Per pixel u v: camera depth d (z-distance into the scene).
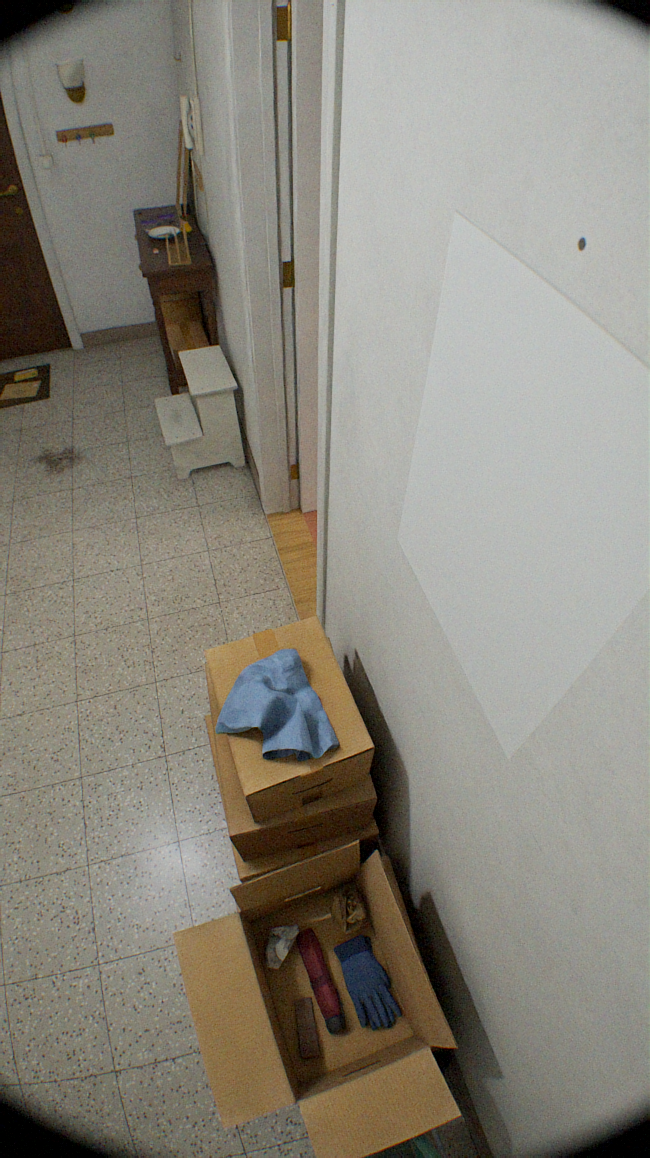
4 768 1.831
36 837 1.697
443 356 0.607
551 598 0.510
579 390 0.410
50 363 3.405
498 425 0.532
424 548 0.789
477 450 0.582
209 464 2.753
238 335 2.273
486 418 0.550
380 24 0.536
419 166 0.552
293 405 2.195
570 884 0.580
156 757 1.889
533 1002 0.740
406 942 0.989
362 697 1.448
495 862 0.785
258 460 2.408
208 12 1.428
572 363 0.410
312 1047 1.093
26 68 2.244
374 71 0.584
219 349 2.634
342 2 0.595
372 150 0.648
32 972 1.452
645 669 0.407
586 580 0.454
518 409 0.493
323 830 1.318
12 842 1.681
